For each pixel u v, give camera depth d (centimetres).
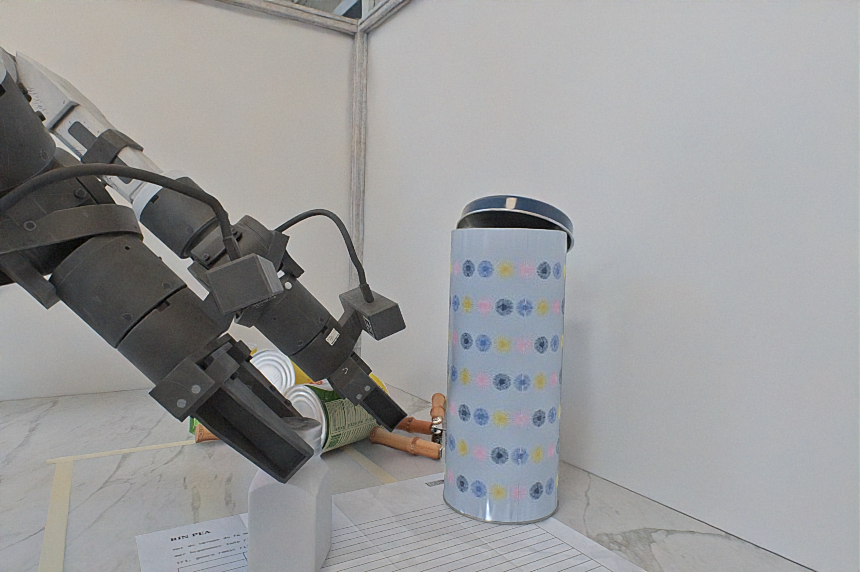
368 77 100.3
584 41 56.7
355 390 47.8
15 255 31.4
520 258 43.4
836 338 37.6
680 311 47.5
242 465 55.6
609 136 53.9
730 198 43.8
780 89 40.6
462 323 45.6
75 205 32.7
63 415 71.0
